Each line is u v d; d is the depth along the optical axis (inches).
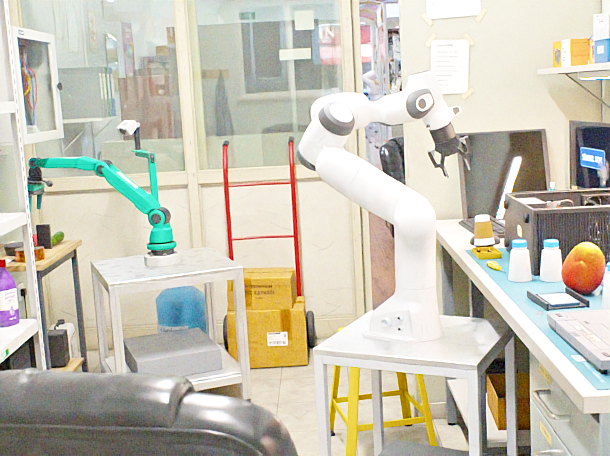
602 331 67.27
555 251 89.08
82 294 189.31
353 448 122.95
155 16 349.98
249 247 187.36
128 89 190.51
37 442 36.97
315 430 138.25
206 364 151.88
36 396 36.98
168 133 191.89
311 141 91.21
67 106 206.80
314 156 91.68
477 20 130.87
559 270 89.24
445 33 131.31
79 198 186.10
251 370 170.05
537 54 131.65
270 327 169.28
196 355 151.00
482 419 110.89
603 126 116.84
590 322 69.90
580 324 69.56
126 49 291.42
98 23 255.27
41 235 153.21
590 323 69.62
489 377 124.28
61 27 216.68
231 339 169.63
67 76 205.74
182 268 149.53
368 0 406.49
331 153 88.74
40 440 36.95
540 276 90.27
